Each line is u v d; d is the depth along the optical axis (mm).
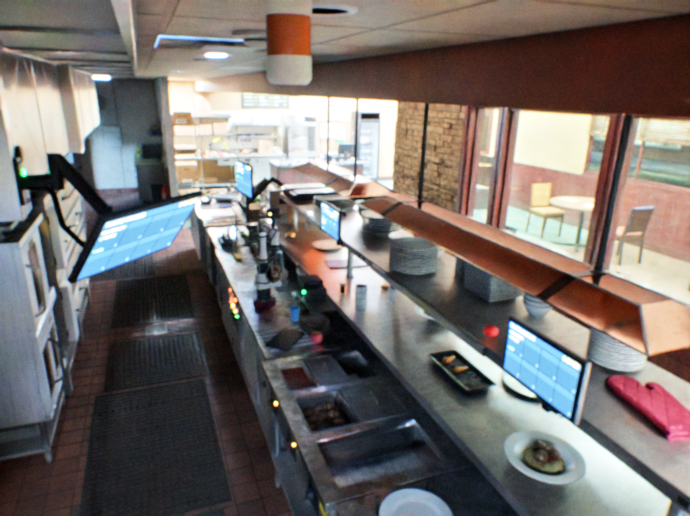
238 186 5158
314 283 3378
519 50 1713
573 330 2181
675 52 1218
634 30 1312
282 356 3054
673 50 1222
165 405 4091
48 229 3735
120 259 1813
